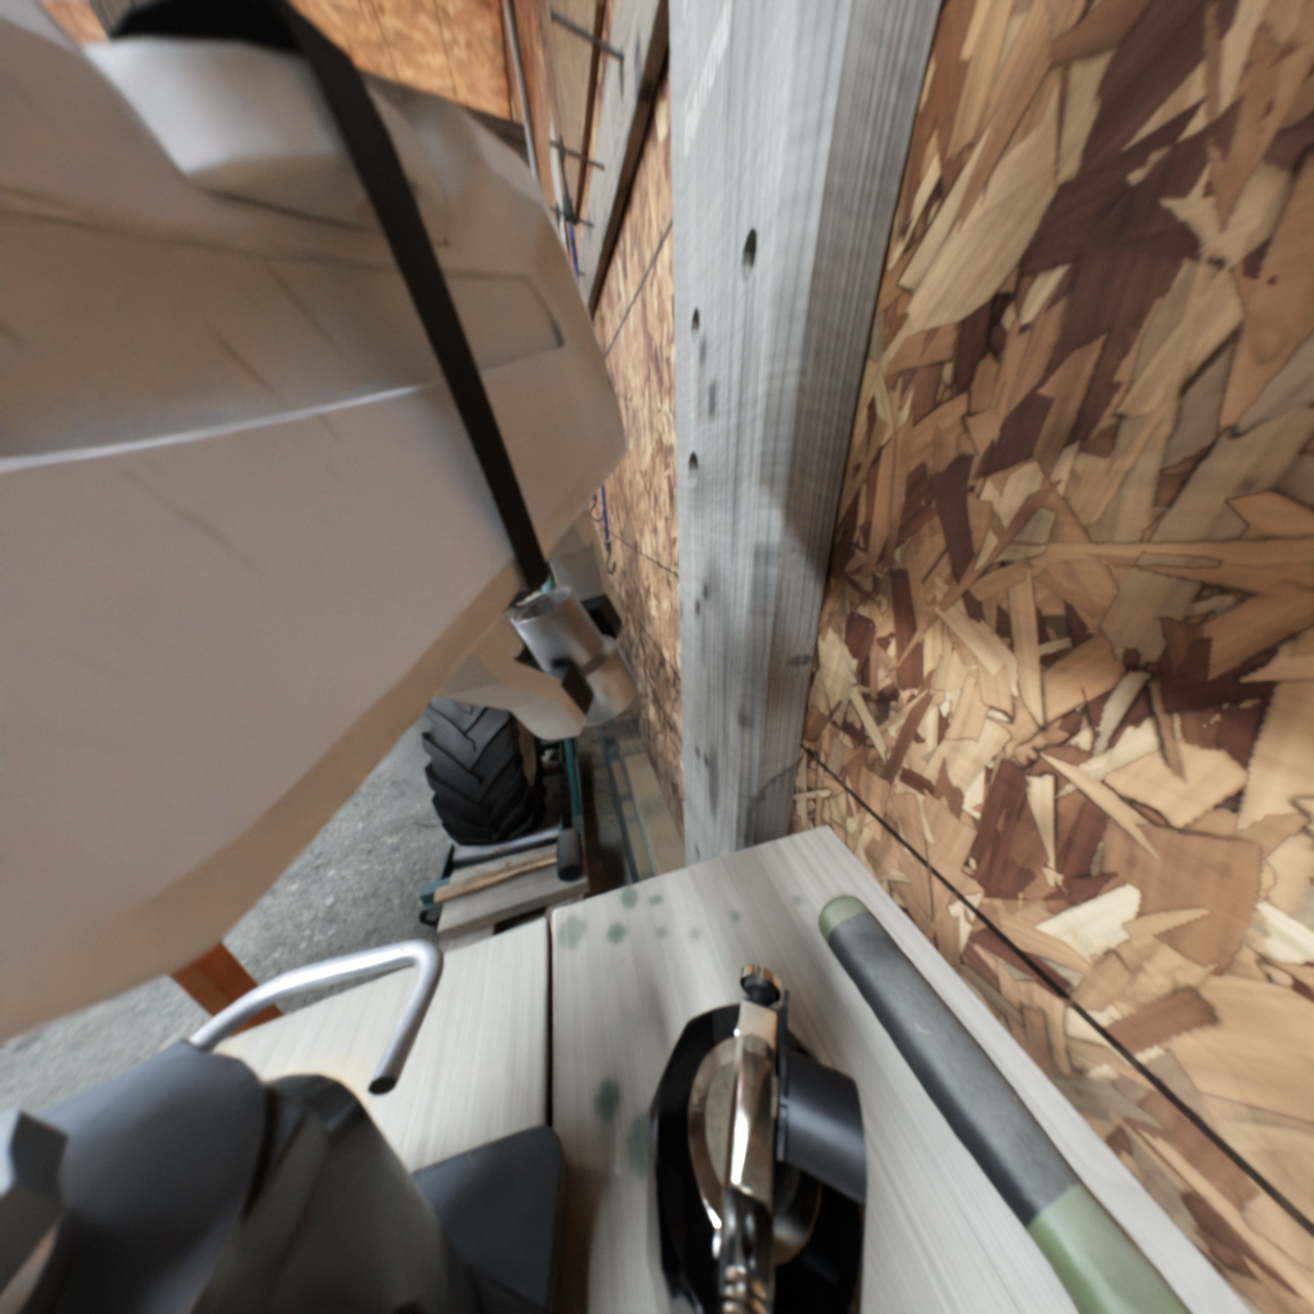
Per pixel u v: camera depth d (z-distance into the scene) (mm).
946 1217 165
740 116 239
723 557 339
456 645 71
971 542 202
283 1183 70
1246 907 147
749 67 228
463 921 871
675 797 977
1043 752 188
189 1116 72
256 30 59
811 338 230
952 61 195
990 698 205
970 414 195
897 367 228
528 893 920
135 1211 65
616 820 1446
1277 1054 151
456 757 990
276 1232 69
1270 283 127
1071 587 169
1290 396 125
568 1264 156
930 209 206
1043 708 185
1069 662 174
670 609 745
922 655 237
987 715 208
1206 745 146
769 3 211
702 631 420
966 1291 154
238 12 57
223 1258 62
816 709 346
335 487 58
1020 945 217
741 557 307
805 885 274
